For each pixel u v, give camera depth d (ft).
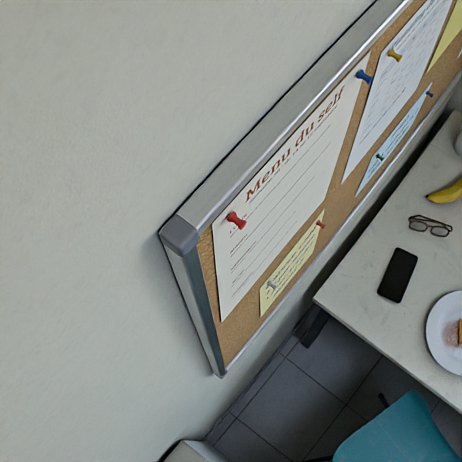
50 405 1.319
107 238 1.022
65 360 1.221
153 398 2.364
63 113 0.683
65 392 1.355
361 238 5.167
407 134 3.694
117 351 1.508
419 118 3.730
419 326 4.867
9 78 0.561
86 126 0.745
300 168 1.682
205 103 1.006
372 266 5.071
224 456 6.764
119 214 1.002
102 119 0.766
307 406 6.970
